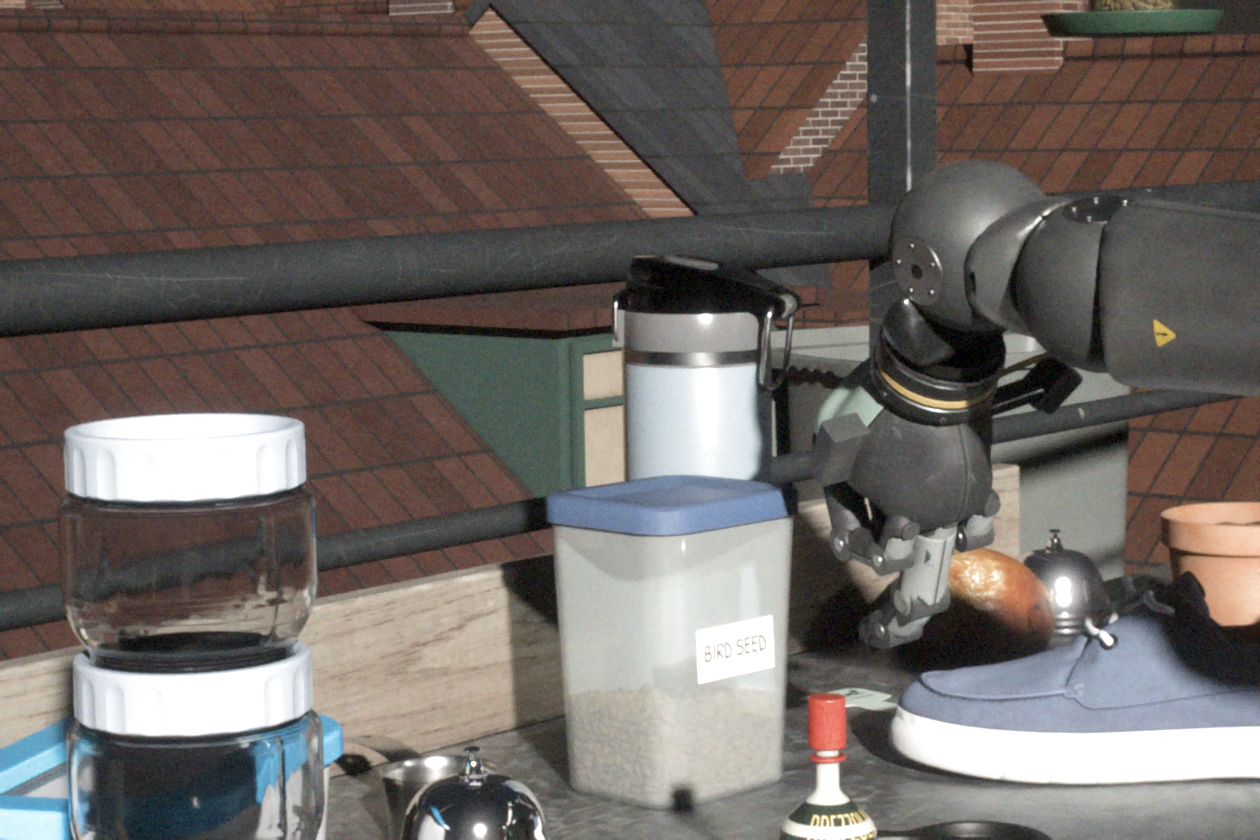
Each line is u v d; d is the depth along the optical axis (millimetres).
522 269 1822
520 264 1819
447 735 1505
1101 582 1813
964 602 1705
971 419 1317
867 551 1353
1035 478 3930
